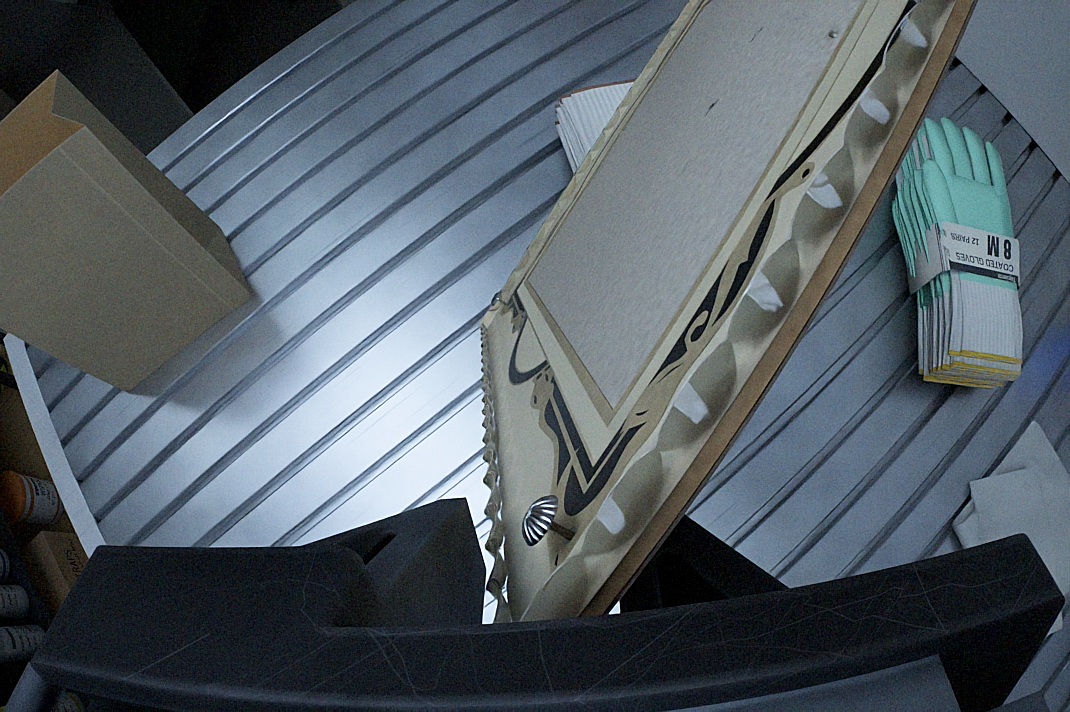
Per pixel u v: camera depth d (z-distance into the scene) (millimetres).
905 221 531
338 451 541
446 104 618
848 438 520
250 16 1002
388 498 530
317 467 539
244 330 586
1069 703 435
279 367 562
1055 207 561
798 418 527
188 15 864
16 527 1314
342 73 649
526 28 644
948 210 483
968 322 460
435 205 591
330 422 548
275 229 596
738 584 75
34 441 1367
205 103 1014
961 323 463
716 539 82
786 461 519
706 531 84
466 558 94
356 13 660
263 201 605
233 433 550
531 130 605
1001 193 482
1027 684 446
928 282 512
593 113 518
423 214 589
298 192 604
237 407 556
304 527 539
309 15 1154
